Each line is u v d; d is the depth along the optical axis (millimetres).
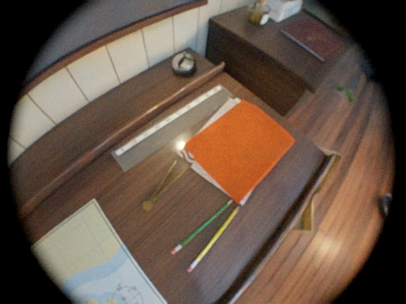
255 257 347
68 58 290
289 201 403
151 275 316
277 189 413
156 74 527
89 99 460
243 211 384
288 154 455
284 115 611
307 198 387
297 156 456
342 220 1200
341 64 2056
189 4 401
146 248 335
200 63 565
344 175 1360
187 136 448
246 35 527
